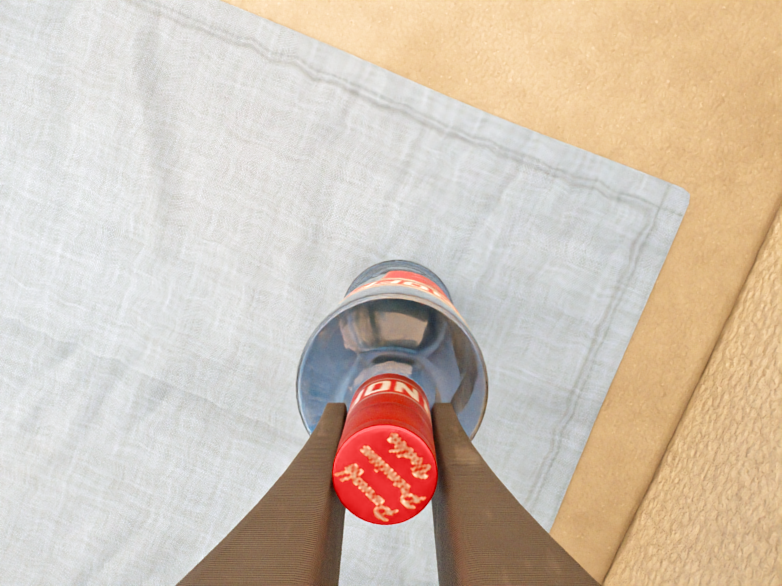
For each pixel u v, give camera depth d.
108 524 0.256
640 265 0.239
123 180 0.239
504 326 0.243
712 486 0.216
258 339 0.246
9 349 0.248
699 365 0.245
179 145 0.237
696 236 0.238
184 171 0.238
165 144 0.237
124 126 0.237
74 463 0.253
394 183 0.237
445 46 0.232
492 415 0.247
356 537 0.254
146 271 0.243
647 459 0.249
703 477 0.223
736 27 0.229
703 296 0.241
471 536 0.080
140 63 0.234
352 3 0.231
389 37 0.232
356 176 0.237
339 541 0.099
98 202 0.240
